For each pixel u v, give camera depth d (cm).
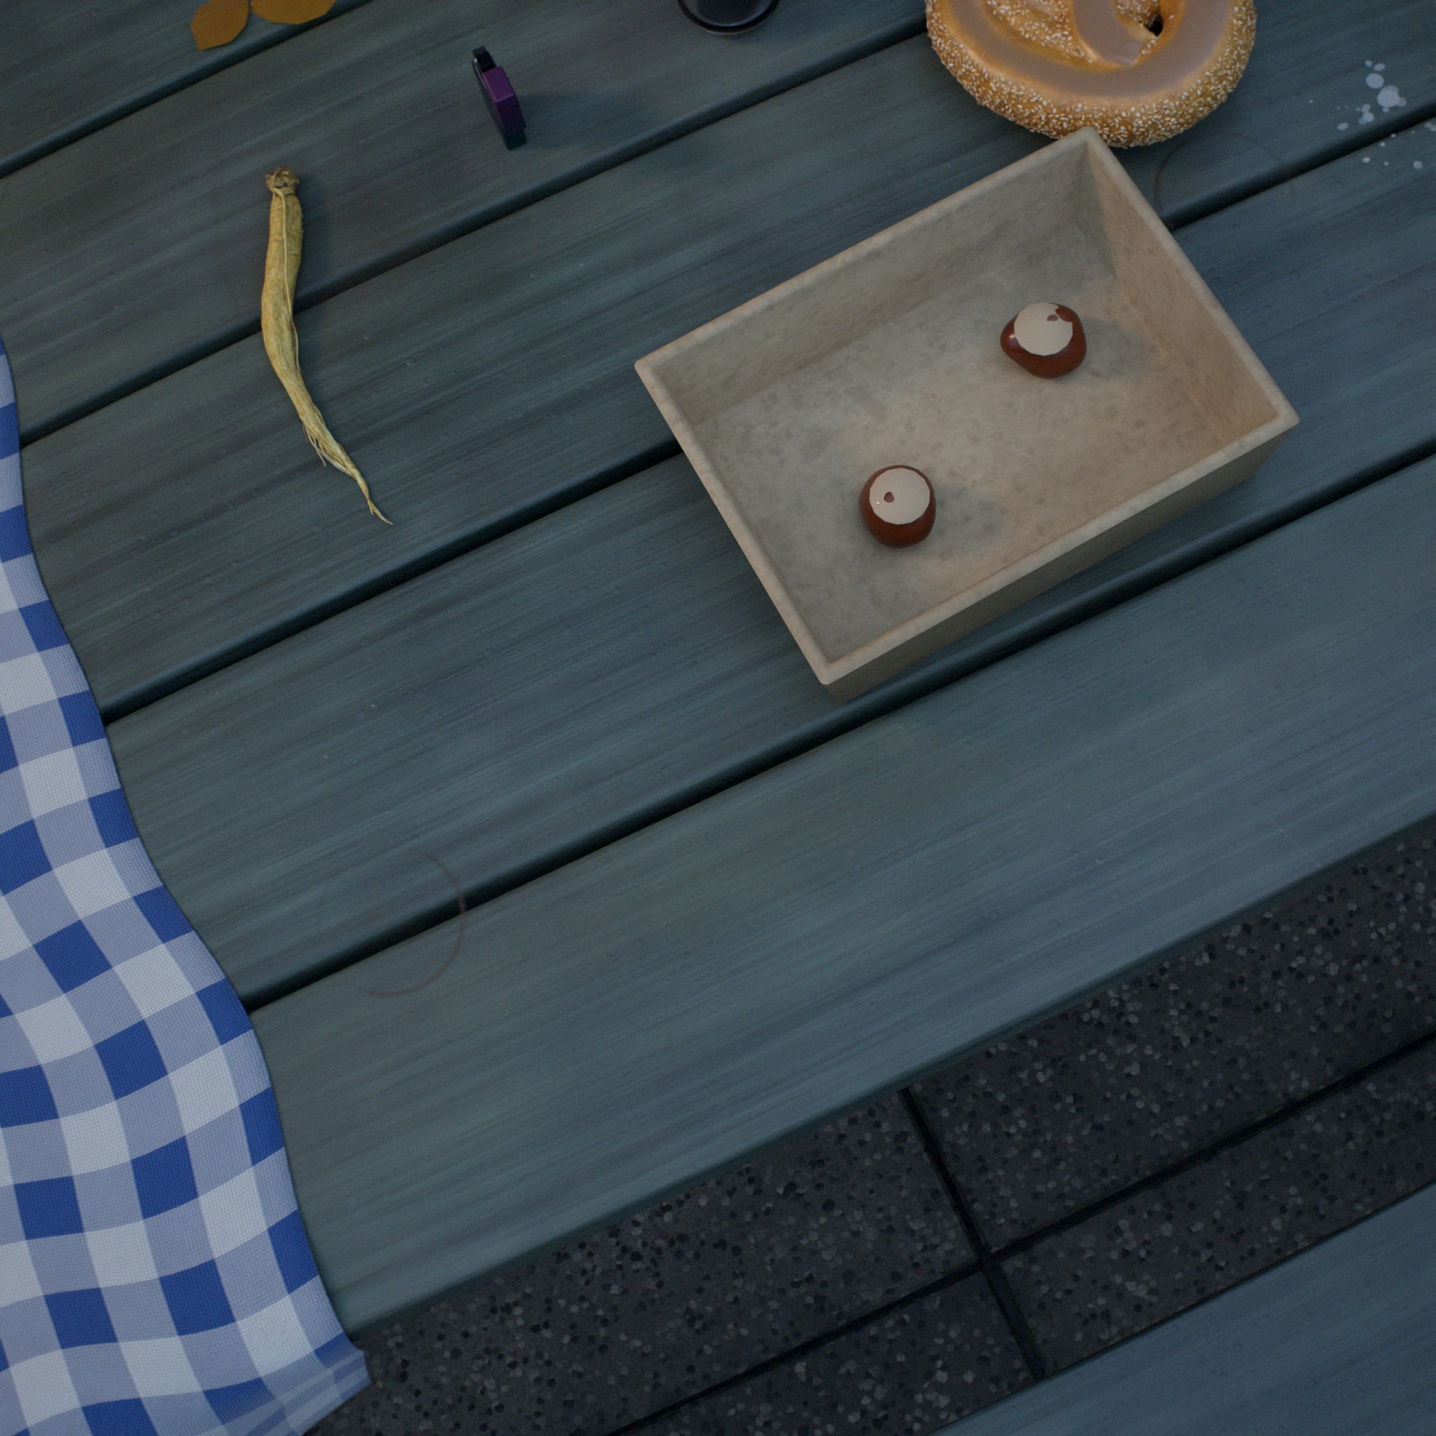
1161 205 101.3
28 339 104.8
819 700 95.9
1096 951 91.7
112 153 107.5
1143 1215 160.7
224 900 95.7
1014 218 98.1
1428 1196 116.2
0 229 106.8
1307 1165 160.6
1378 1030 162.9
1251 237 100.4
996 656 97.5
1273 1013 164.1
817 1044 91.6
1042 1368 158.7
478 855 95.3
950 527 96.9
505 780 96.1
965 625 93.8
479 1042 92.9
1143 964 92.1
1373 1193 159.5
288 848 96.1
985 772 94.3
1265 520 97.0
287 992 96.3
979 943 92.2
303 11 108.6
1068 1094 163.8
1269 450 93.5
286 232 103.3
